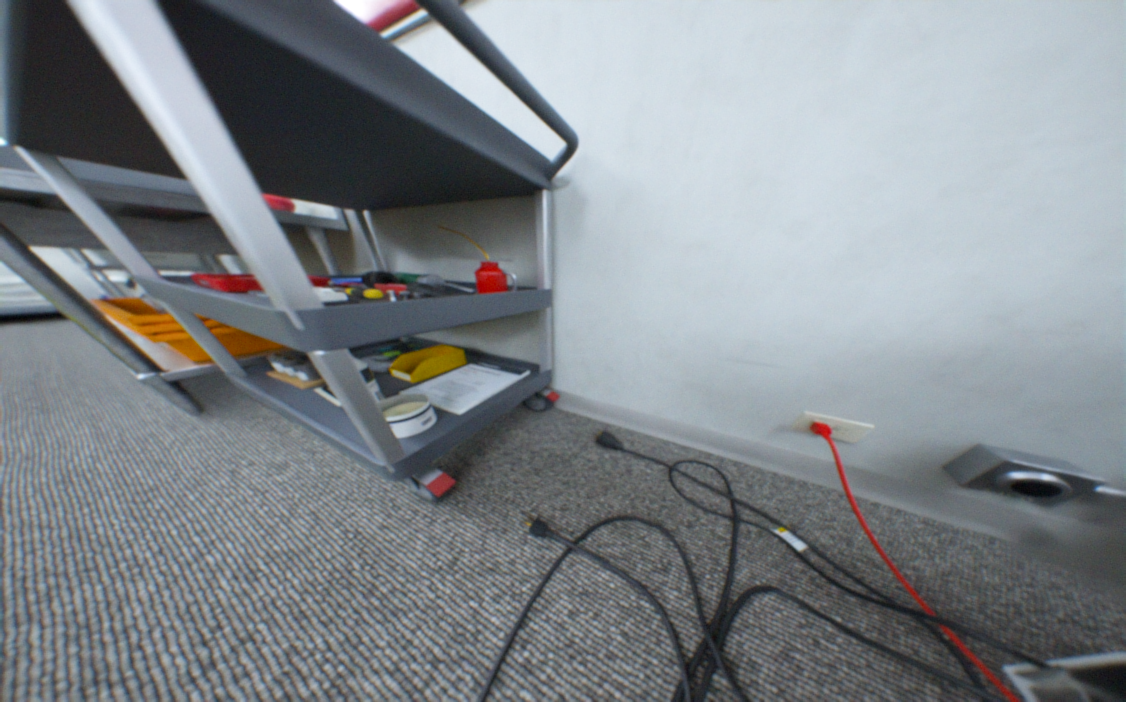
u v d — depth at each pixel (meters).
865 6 0.284
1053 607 0.380
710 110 0.375
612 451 0.669
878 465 0.521
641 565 0.411
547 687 0.287
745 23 0.324
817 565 0.422
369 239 0.828
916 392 0.435
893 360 0.427
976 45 0.269
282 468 0.570
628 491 0.549
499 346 0.856
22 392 0.823
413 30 0.493
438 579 0.382
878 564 0.427
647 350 0.620
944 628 0.338
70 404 0.770
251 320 0.285
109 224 0.471
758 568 0.414
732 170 0.397
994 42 0.264
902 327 0.402
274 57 0.196
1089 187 0.280
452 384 0.668
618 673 0.300
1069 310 0.326
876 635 0.341
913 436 0.469
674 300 0.533
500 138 0.368
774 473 0.617
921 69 0.289
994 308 0.352
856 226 0.370
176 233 0.857
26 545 0.402
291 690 0.278
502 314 0.491
